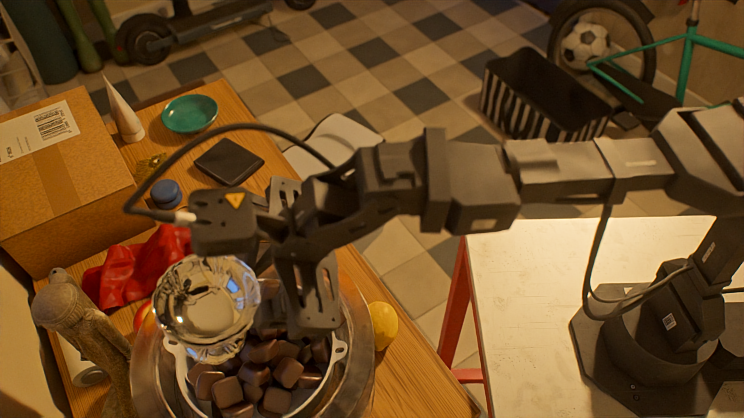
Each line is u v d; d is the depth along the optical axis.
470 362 1.689
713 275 0.594
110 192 0.883
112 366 0.673
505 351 0.787
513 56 2.294
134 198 0.362
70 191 0.886
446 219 0.414
